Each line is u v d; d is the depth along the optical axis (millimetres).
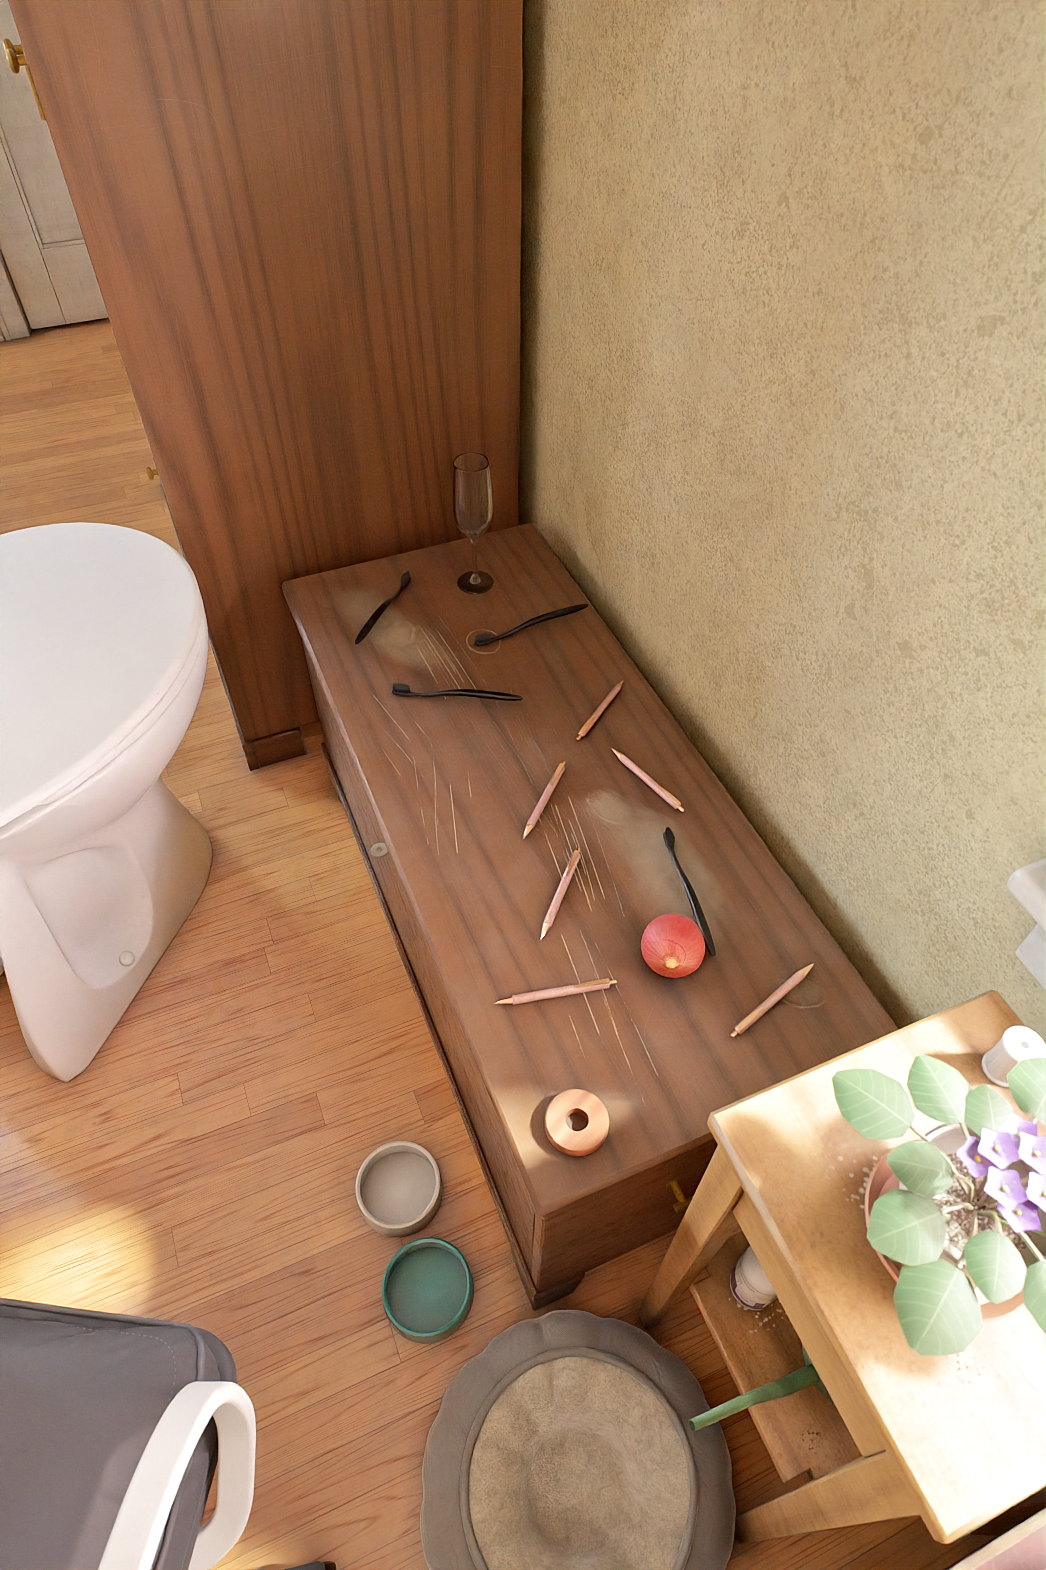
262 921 1666
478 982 1062
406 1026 1542
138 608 1333
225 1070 1489
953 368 758
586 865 1168
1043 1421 618
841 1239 688
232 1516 832
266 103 1122
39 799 1127
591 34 1100
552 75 1211
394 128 1193
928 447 807
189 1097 1461
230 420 1376
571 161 1230
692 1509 1055
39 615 1319
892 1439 611
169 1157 1402
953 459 785
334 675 1381
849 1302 661
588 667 1399
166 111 1090
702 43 924
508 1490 1067
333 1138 1423
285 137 1154
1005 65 643
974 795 879
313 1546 1115
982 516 775
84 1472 750
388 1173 1383
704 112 952
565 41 1158
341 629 1446
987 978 939
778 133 864
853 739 1029
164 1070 1488
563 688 1369
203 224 1186
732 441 1077
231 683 1722
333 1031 1534
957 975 981
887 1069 772
